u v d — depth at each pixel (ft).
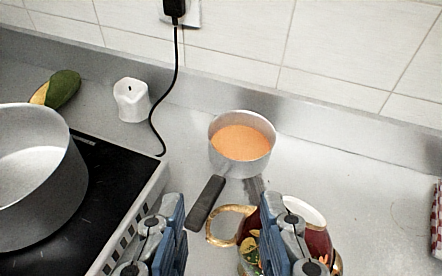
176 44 1.737
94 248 1.205
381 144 1.795
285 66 1.718
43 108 1.311
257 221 1.135
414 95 1.574
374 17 1.366
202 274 1.361
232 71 1.874
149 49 1.974
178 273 0.535
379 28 1.393
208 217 1.251
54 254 1.179
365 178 1.792
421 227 1.580
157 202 1.610
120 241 1.285
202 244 1.460
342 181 1.768
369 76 1.584
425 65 1.442
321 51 1.576
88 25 2.002
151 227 0.468
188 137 1.955
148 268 0.417
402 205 1.671
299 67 1.691
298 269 0.375
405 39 1.388
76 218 1.291
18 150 1.496
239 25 1.629
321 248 1.070
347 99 1.735
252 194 1.675
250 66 1.801
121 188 1.409
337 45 1.522
